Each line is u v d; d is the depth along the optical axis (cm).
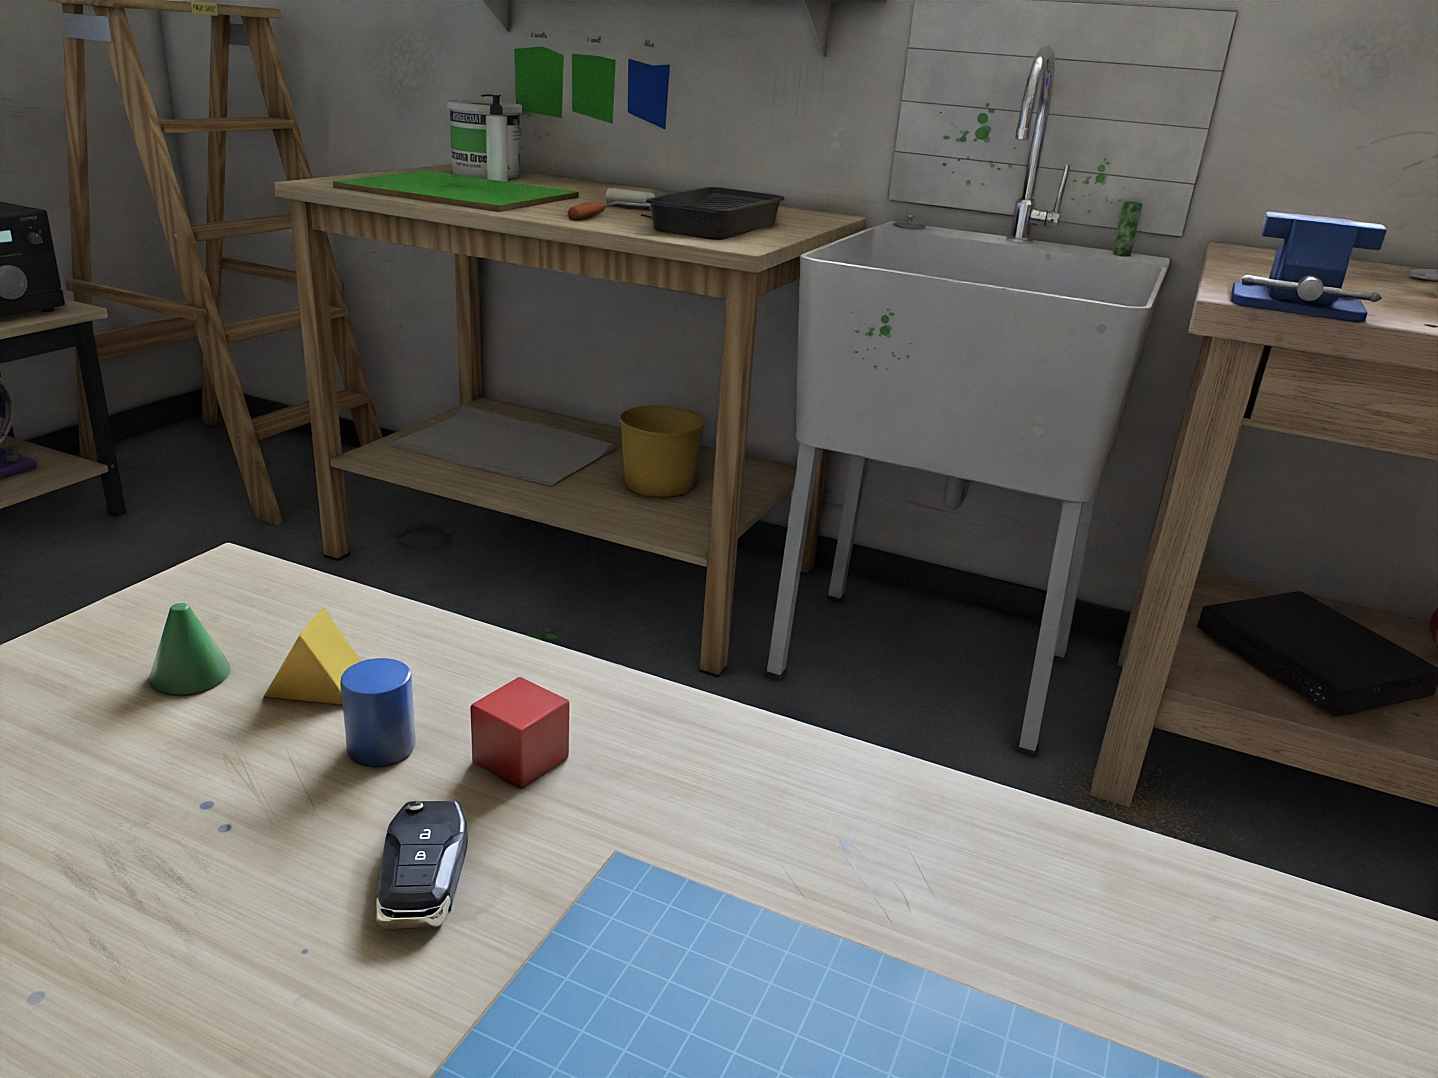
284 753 60.1
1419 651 197.9
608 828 56.3
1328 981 50.2
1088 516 219.6
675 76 239.6
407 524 273.9
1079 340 167.4
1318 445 212.4
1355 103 190.0
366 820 55.6
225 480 291.1
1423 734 172.2
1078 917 52.8
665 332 264.1
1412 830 188.7
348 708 58.2
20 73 263.6
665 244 186.1
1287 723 173.2
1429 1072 45.9
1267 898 55.0
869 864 55.2
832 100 227.3
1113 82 203.7
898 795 60.6
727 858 54.9
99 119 284.7
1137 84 202.2
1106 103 205.5
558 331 277.0
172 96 302.2
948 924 51.8
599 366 275.7
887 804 59.8
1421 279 181.5
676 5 233.8
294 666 63.6
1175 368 218.3
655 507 230.1
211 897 50.0
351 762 59.8
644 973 46.2
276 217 272.7
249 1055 42.6
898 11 215.6
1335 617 196.5
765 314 251.4
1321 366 152.3
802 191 237.1
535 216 200.9
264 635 71.3
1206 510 165.0
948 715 211.5
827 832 57.3
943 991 46.5
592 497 232.7
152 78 295.8
